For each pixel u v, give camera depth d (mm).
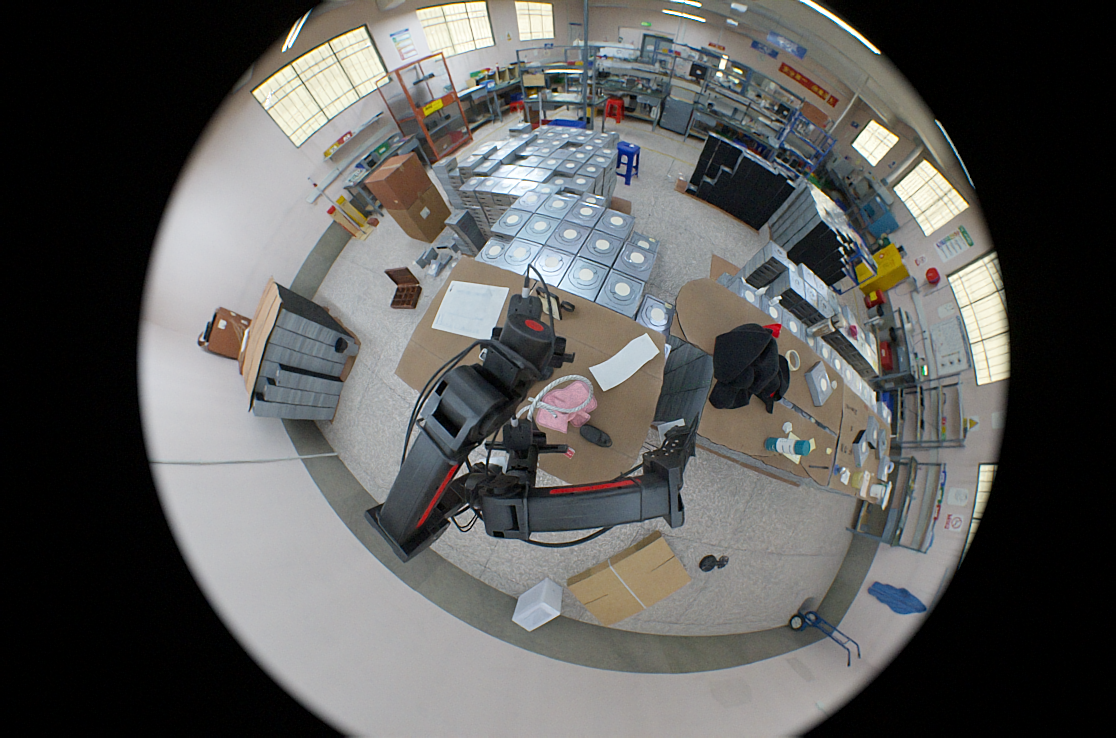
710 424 622
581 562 1307
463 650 546
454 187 1297
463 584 1114
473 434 187
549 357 240
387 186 1196
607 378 659
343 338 1548
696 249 1950
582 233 819
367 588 587
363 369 1706
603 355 688
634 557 1223
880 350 1444
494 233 854
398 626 482
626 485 240
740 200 1845
